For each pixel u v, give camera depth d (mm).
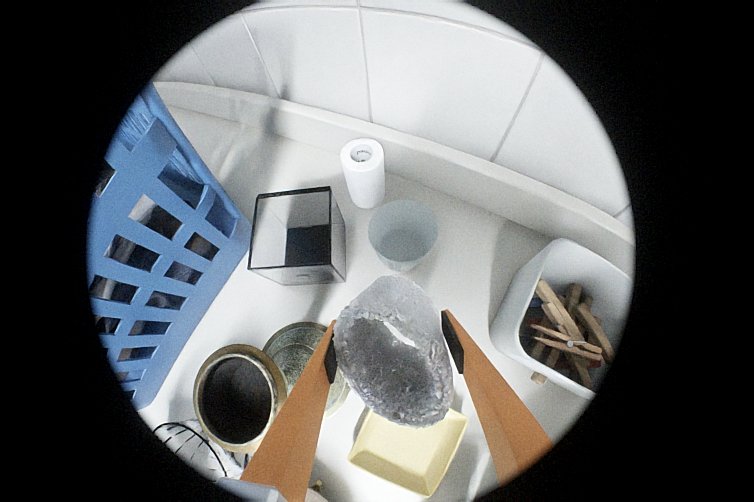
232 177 343
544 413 203
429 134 266
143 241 158
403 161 276
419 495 178
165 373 248
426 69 198
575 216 210
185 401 245
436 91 213
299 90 298
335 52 223
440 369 96
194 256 215
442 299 253
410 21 164
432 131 260
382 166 241
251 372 158
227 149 365
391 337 174
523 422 56
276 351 231
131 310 172
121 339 170
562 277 223
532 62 145
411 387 125
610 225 196
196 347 266
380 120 283
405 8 155
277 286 279
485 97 194
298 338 237
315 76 264
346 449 215
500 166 230
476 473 193
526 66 151
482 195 260
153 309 195
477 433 206
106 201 118
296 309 267
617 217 213
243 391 155
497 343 208
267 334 262
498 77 172
